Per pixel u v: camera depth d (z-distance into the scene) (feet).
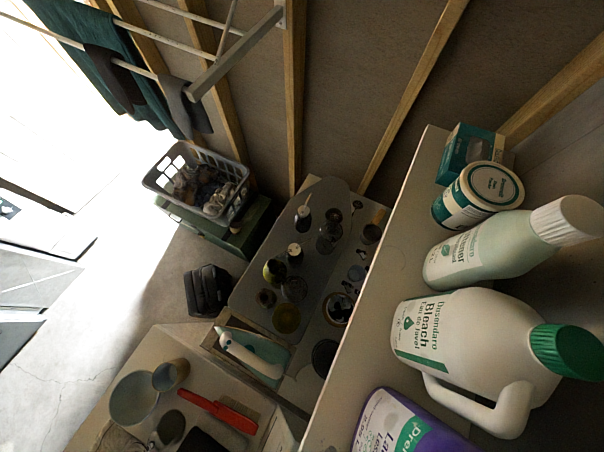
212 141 5.303
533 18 1.602
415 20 1.895
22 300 5.052
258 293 2.375
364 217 3.471
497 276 1.035
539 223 0.861
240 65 3.117
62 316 5.567
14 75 4.507
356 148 3.367
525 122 1.879
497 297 0.834
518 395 0.690
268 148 4.452
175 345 2.705
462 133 1.854
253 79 3.210
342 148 3.502
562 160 1.482
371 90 2.547
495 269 1.008
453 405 0.894
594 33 1.537
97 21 1.950
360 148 3.330
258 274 2.745
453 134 1.931
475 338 0.784
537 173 1.640
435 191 1.827
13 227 4.595
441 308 0.978
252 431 2.240
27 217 4.722
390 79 2.360
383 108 2.655
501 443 1.059
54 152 5.589
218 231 4.965
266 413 2.454
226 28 1.592
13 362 5.176
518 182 1.367
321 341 2.368
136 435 2.371
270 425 2.407
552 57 1.711
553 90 1.705
